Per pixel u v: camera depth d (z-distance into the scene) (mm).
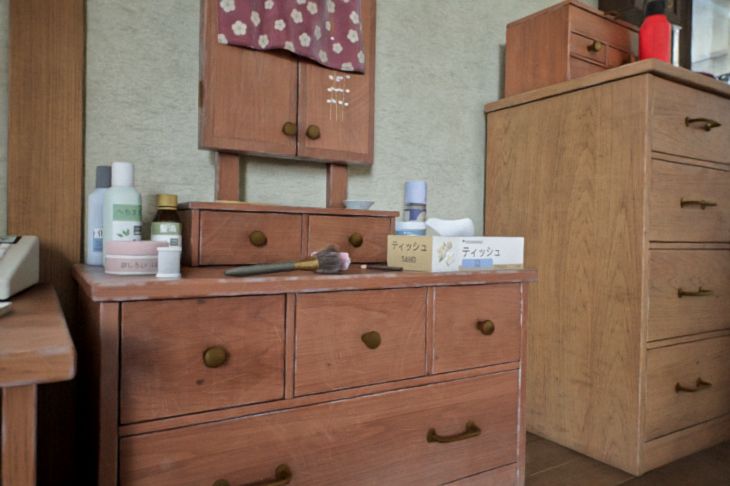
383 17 1324
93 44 982
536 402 1322
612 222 1153
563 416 1255
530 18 1361
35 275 838
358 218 1093
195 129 1084
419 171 1394
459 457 949
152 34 1036
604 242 1169
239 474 731
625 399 1124
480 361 972
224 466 719
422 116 1396
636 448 1103
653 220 1112
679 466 1156
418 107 1388
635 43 1433
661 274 1132
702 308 1228
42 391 935
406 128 1369
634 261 1110
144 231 1035
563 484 1061
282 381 763
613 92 1154
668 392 1156
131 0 1015
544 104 1310
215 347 686
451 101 1448
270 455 755
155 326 669
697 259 1211
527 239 1352
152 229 874
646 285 1102
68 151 949
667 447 1166
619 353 1137
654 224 1114
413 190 1264
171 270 705
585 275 1209
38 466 934
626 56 1410
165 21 1048
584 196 1213
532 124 1342
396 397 872
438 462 923
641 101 1101
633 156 1114
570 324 1241
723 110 1263
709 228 1238
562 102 1266
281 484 729
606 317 1163
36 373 411
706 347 1241
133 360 656
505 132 1418
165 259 703
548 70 1314
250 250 970
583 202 1215
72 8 948
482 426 978
